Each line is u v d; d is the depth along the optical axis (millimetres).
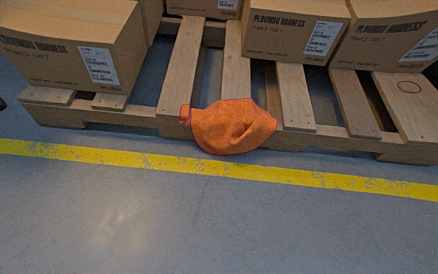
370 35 689
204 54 956
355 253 572
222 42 967
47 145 695
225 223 596
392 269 560
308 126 633
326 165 709
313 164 708
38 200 602
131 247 553
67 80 632
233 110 648
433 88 742
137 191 631
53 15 572
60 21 561
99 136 723
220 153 709
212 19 1143
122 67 590
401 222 623
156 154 697
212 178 663
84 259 533
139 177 654
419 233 612
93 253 541
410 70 780
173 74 721
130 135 731
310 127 631
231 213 611
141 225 582
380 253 576
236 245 568
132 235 568
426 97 720
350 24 681
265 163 701
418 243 599
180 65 746
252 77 917
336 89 729
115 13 595
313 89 897
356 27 672
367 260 565
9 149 681
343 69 783
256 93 868
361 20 656
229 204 624
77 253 539
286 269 544
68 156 678
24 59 588
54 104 641
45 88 660
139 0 664
